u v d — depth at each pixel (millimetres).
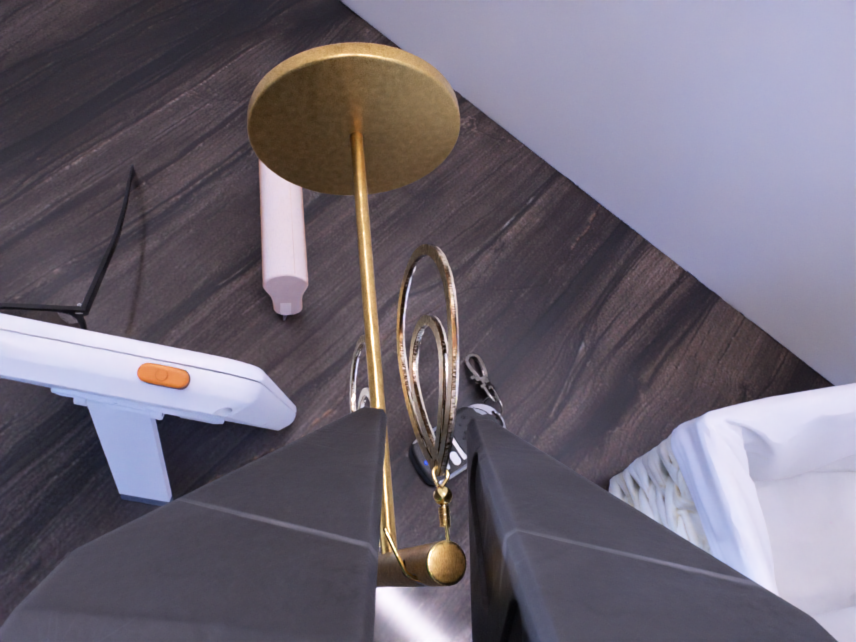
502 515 70
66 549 369
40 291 430
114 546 54
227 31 558
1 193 455
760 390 502
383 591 390
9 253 437
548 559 60
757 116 410
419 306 478
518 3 472
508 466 84
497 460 85
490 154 554
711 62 407
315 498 67
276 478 71
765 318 516
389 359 455
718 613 55
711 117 432
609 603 54
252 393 204
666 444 358
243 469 73
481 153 552
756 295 507
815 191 418
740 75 400
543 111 525
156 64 529
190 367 194
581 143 521
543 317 494
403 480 421
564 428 458
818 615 376
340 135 133
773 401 331
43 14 529
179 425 410
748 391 499
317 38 574
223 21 562
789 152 412
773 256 472
